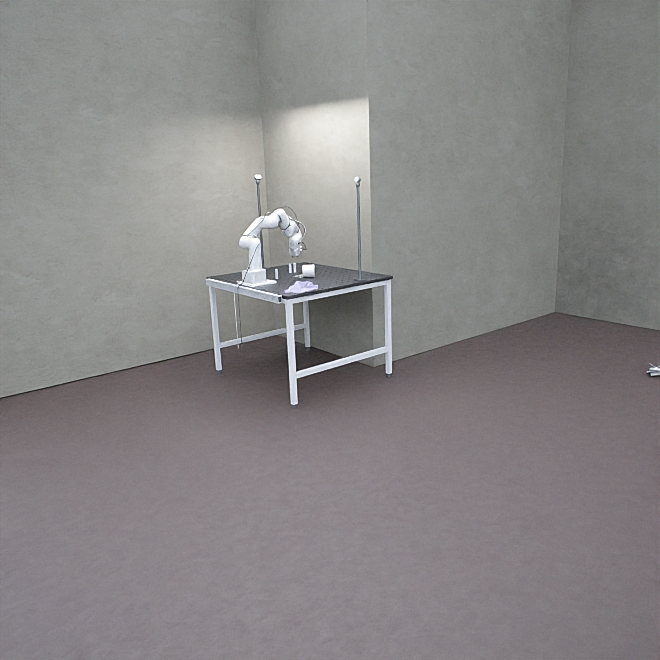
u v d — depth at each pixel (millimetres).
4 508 2822
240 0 4796
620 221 5312
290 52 4640
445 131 4601
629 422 3479
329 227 4661
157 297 4790
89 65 4199
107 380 4509
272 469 3092
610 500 2703
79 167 4271
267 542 2493
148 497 2871
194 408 3919
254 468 3109
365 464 3108
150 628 2048
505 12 4788
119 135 4402
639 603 2079
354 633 1993
